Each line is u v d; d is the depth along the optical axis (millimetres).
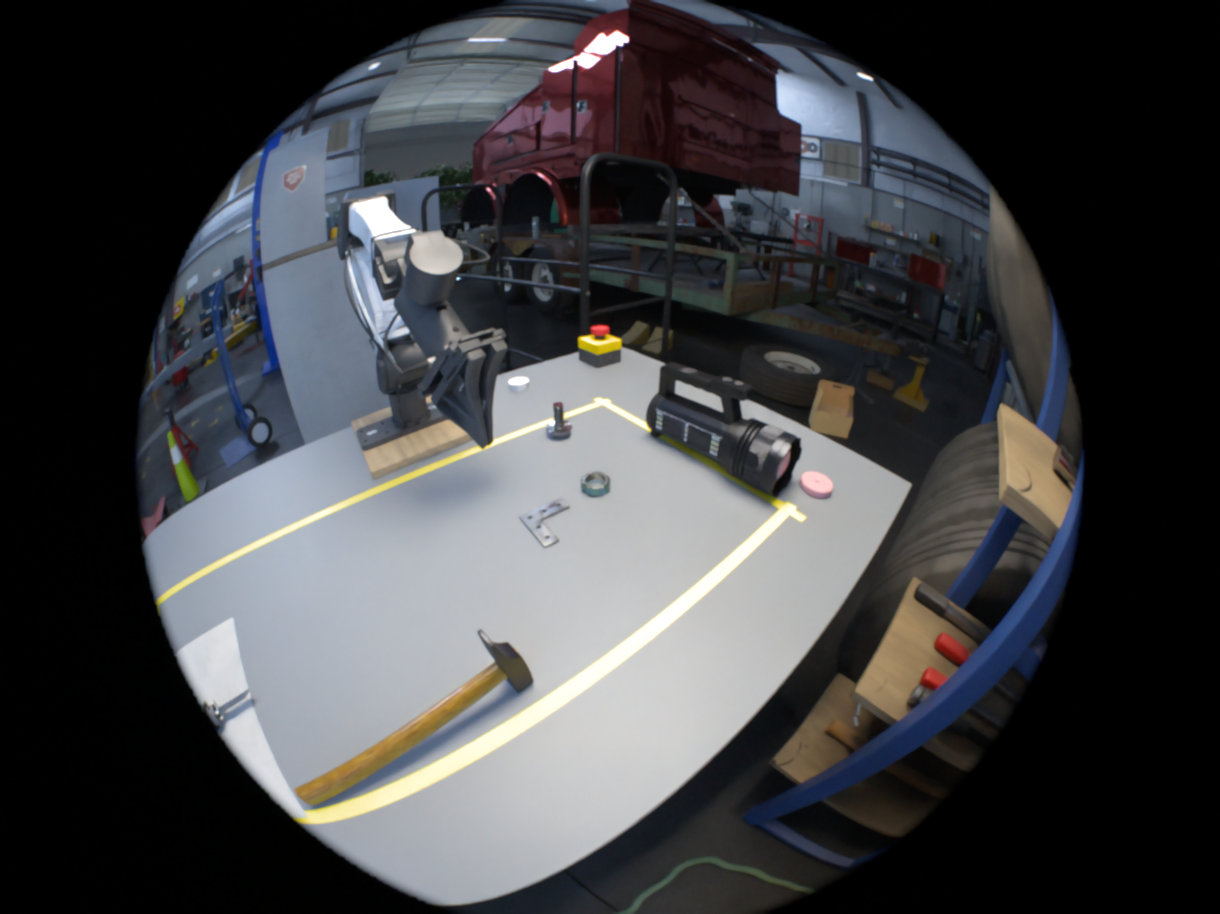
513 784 238
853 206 6219
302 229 1173
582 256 1173
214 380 3175
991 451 759
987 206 3381
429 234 358
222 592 332
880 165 5103
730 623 369
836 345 3649
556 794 234
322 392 1601
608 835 207
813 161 6383
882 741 332
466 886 150
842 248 5048
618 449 616
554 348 3124
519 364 2845
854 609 1176
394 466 556
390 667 311
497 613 375
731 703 299
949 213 4553
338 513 477
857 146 5374
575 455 601
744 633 358
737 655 339
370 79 4177
